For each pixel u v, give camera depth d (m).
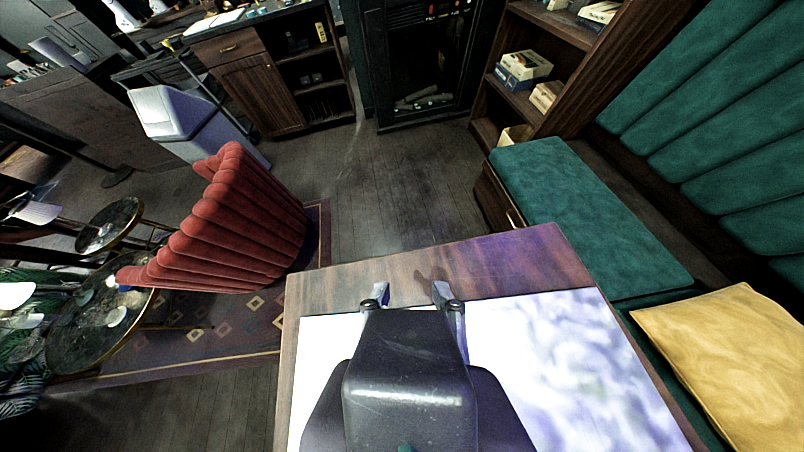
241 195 0.666
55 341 0.777
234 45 1.200
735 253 0.562
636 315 0.484
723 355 0.391
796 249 0.441
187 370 1.031
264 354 1.016
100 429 0.954
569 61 0.933
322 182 1.580
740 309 0.427
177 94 1.020
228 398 0.944
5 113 2.232
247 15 1.097
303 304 0.394
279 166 1.770
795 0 0.384
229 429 0.881
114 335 0.750
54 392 1.075
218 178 0.608
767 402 0.348
